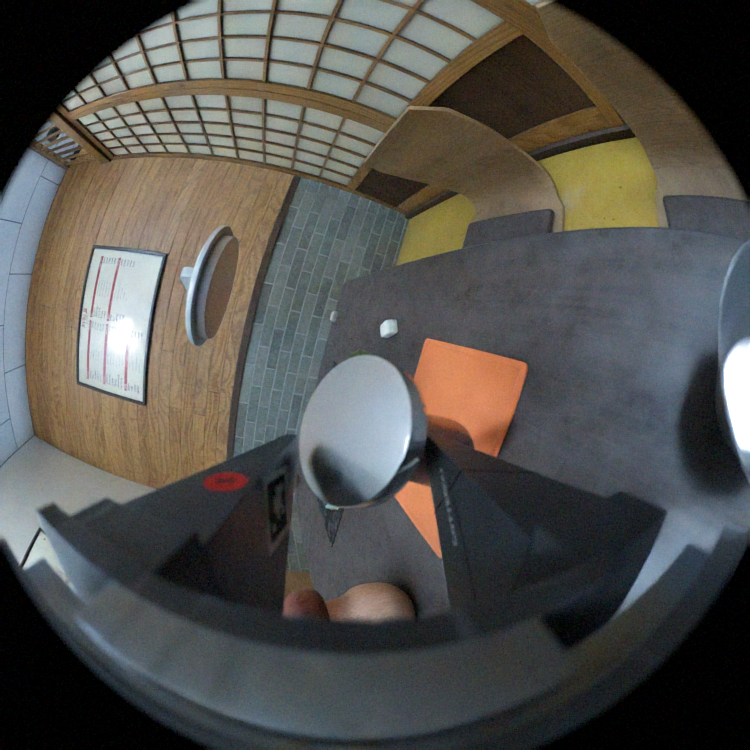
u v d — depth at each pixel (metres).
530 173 0.431
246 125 0.590
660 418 0.073
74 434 0.827
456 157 0.459
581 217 0.382
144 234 0.825
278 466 0.074
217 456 1.228
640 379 0.088
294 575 0.801
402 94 0.417
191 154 0.738
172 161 0.752
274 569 0.057
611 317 0.109
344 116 0.543
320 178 1.008
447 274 0.280
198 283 0.136
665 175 0.141
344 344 0.609
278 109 0.516
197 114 0.455
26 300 0.460
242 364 1.172
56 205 0.417
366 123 0.568
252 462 0.068
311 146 0.752
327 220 1.145
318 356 1.302
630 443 0.087
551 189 0.426
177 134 0.546
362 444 0.086
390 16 0.140
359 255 1.245
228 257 0.164
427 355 0.286
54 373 0.707
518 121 0.379
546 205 0.462
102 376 0.879
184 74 0.222
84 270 0.702
